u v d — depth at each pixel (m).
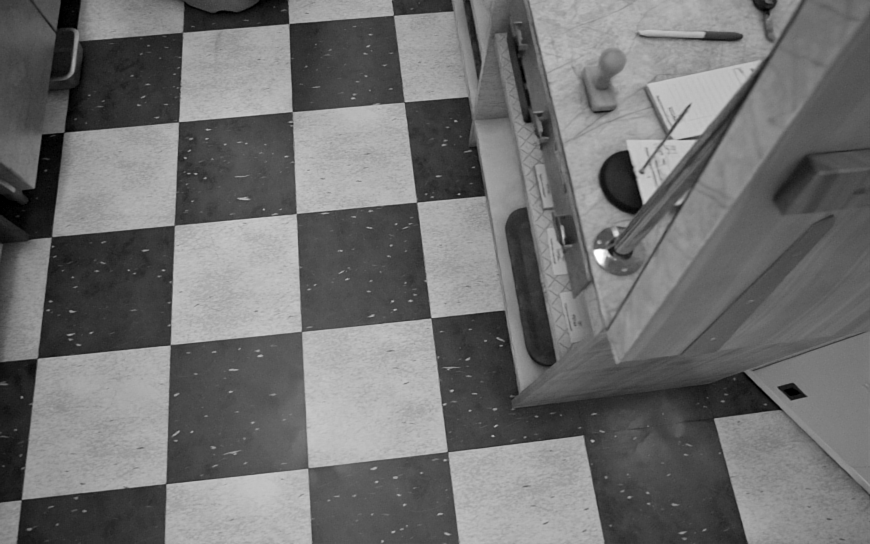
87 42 1.714
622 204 0.698
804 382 1.236
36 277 1.451
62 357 1.381
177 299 1.438
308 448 1.319
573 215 0.708
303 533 1.255
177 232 1.502
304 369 1.383
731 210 0.403
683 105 0.749
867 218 0.434
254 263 1.476
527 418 1.351
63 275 1.455
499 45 1.192
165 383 1.364
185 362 1.383
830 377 1.162
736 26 0.810
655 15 0.814
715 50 0.794
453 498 1.287
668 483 1.305
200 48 1.712
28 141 1.377
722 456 1.327
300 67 1.694
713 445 1.336
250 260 1.478
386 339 1.412
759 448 1.335
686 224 0.452
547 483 1.301
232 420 1.338
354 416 1.346
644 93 0.766
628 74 0.776
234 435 1.326
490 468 1.311
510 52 1.171
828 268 0.497
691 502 1.291
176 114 1.629
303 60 1.703
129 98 1.646
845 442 1.250
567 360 0.883
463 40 1.580
